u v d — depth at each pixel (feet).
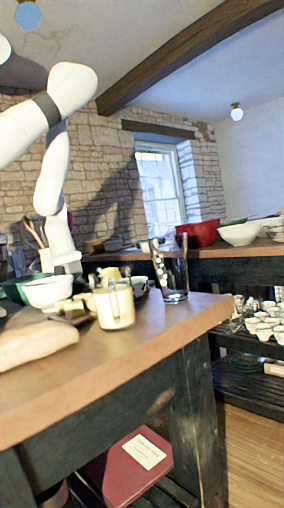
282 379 5.161
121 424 1.561
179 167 17.043
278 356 4.208
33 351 1.308
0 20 6.215
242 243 4.549
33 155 10.088
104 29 7.469
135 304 2.081
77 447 1.374
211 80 11.669
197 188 16.471
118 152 12.678
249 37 8.646
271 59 10.242
